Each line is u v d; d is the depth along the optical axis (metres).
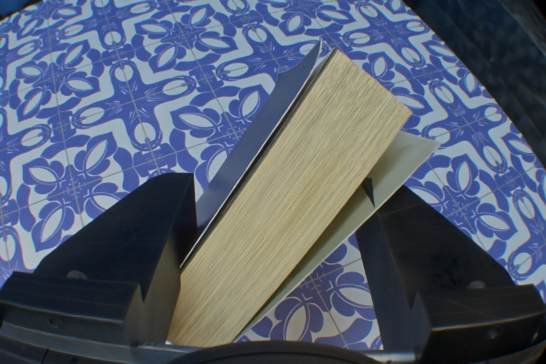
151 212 0.134
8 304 0.083
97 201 0.375
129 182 0.387
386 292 0.118
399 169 0.145
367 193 0.150
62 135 0.412
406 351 0.089
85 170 0.392
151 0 0.534
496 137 0.437
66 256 0.112
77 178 0.387
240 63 0.472
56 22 0.512
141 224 0.128
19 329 0.085
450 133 0.435
